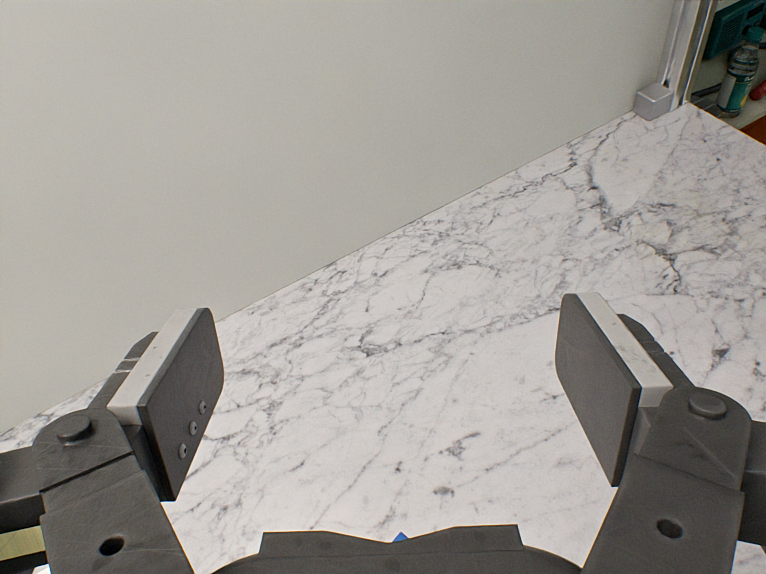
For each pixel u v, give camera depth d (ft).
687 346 1.947
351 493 1.837
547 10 2.112
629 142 2.644
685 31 2.422
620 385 0.298
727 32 4.773
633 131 2.687
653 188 2.435
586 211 2.420
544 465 1.782
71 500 0.226
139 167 1.765
